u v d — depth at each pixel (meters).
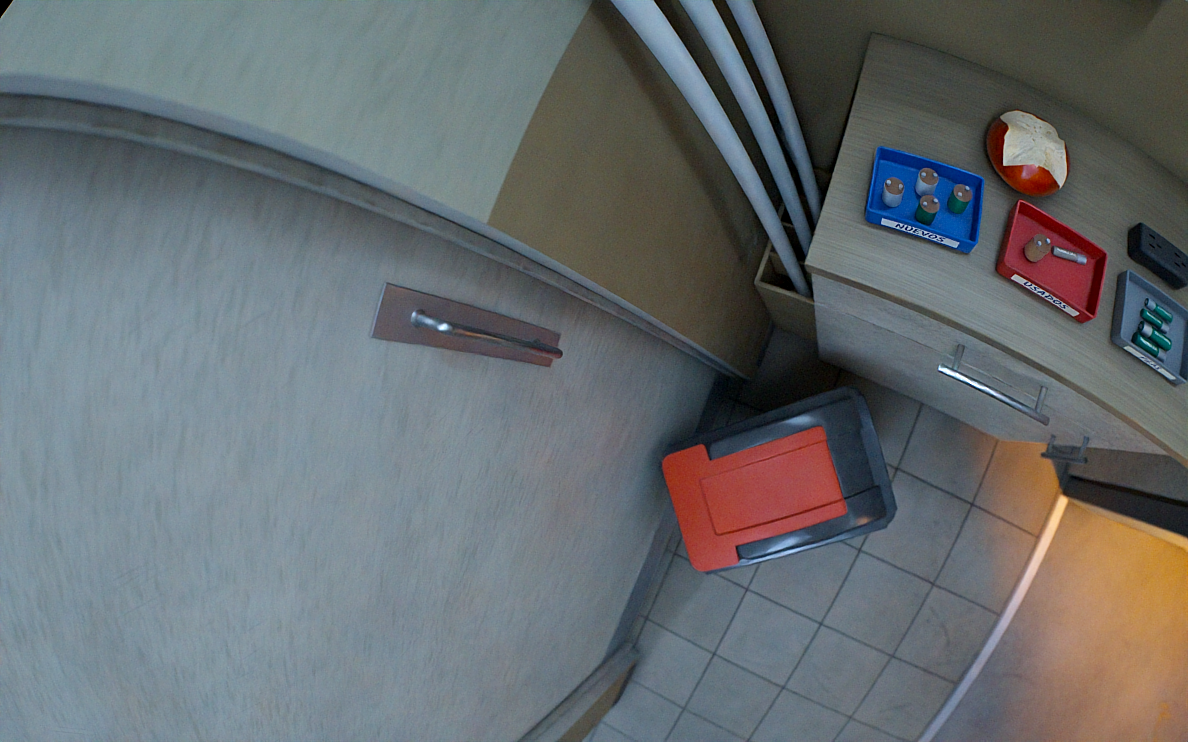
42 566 0.105
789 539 0.798
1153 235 0.232
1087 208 0.290
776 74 0.413
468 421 0.429
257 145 0.145
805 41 0.436
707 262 0.626
